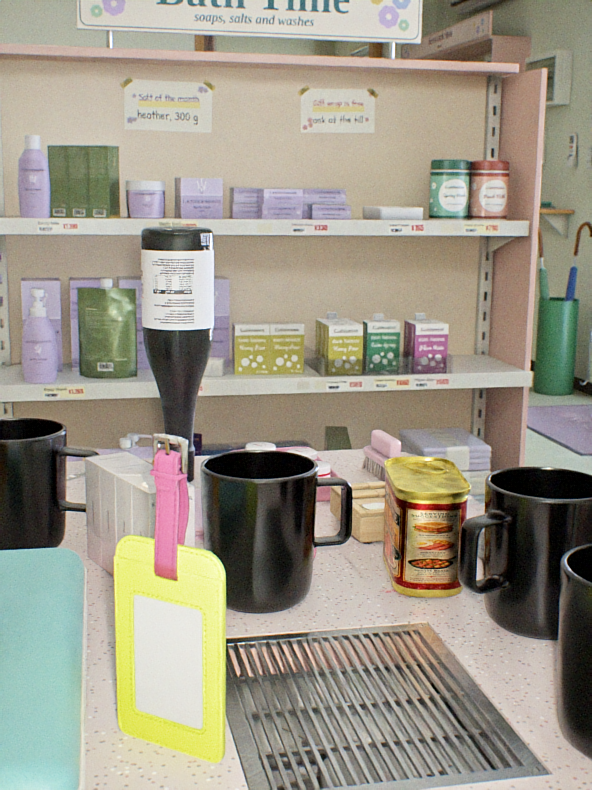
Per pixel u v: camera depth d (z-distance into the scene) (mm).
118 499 794
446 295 2626
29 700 508
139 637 570
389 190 2543
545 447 4259
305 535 749
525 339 2448
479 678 658
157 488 546
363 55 9345
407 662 686
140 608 566
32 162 2184
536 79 2351
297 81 2446
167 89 2387
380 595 788
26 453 825
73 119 2358
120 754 566
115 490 798
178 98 2396
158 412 2530
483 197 2402
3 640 574
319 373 2472
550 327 5248
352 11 2443
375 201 2541
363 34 2459
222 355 2424
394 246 2573
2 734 477
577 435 4449
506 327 2552
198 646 551
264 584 739
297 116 2462
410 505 771
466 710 624
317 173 2498
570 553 587
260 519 727
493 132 2557
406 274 2594
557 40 5581
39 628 590
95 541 841
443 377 2363
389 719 608
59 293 2311
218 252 2485
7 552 709
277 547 735
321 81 2458
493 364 2521
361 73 2474
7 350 2405
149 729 576
